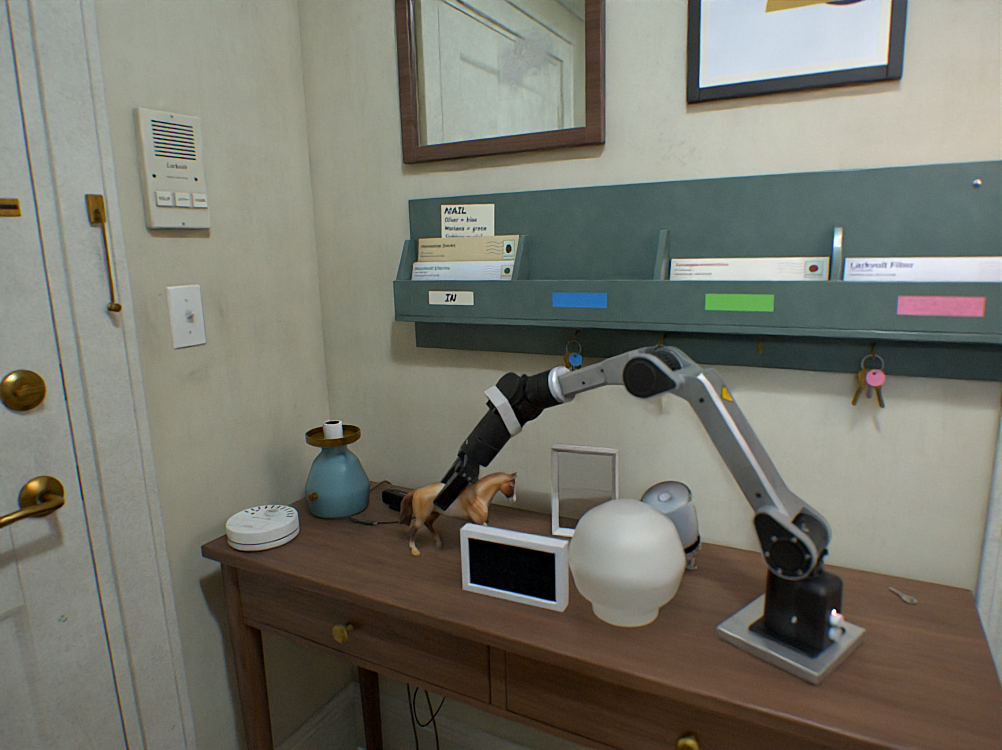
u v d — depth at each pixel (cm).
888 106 91.2
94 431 104.5
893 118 91.2
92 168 101.0
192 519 123.6
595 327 110.5
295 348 144.0
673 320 103.9
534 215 119.0
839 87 93.6
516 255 118.4
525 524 122.8
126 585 110.9
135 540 111.9
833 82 92.3
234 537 114.5
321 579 104.0
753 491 81.9
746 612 88.4
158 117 109.5
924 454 97.2
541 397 100.9
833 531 105.6
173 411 118.5
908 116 90.3
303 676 153.2
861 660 79.8
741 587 97.9
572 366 118.8
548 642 85.8
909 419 97.3
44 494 97.9
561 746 140.7
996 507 92.3
